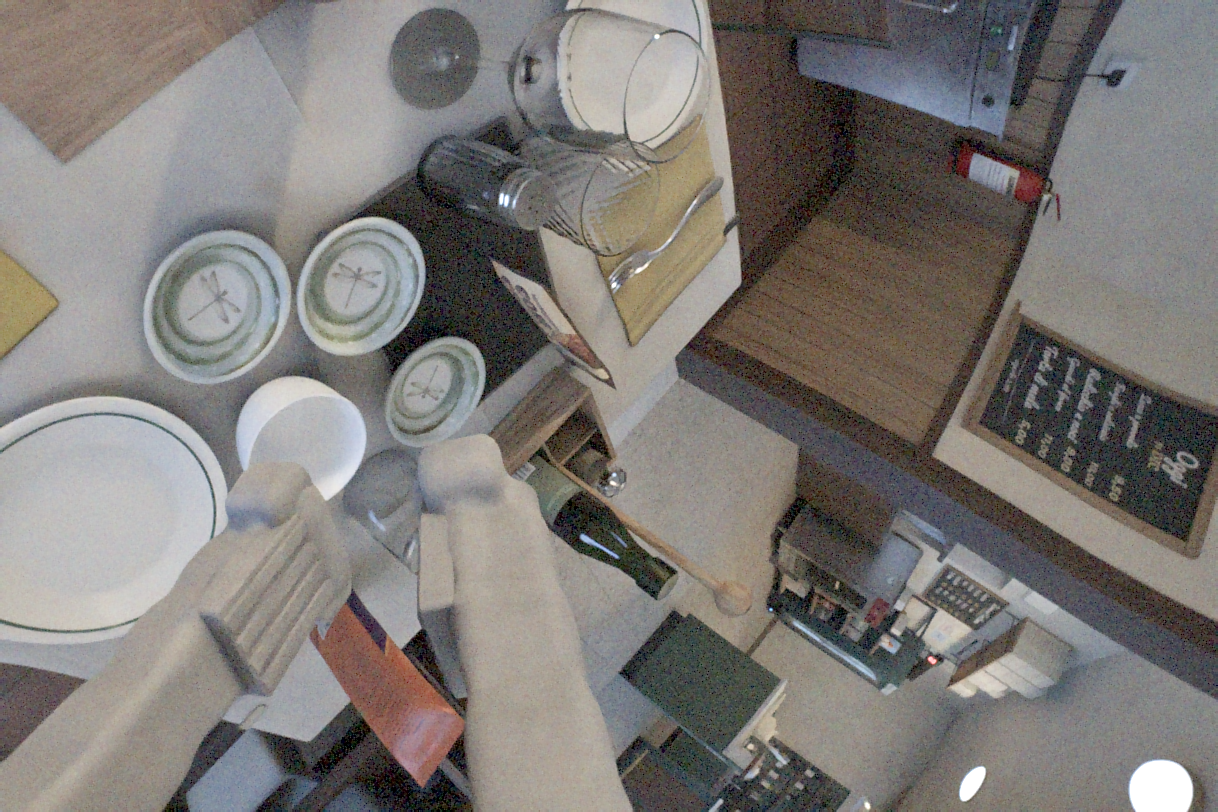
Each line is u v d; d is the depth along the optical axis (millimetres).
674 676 3809
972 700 5920
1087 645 3589
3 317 242
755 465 3869
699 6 495
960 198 2306
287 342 395
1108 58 1465
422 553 97
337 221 379
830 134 2566
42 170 231
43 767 61
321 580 118
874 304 2195
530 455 575
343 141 356
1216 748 2310
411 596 627
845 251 2381
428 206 426
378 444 500
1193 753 2388
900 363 2024
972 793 4183
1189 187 1536
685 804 5037
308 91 321
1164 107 1453
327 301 392
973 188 2213
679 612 4240
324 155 351
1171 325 1760
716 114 622
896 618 5216
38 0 203
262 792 1239
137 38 234
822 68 1908
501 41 399
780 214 2538
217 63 271
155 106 258
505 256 503
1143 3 1346
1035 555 1517
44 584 309
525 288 477
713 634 3907
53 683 1040
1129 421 1606
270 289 355
